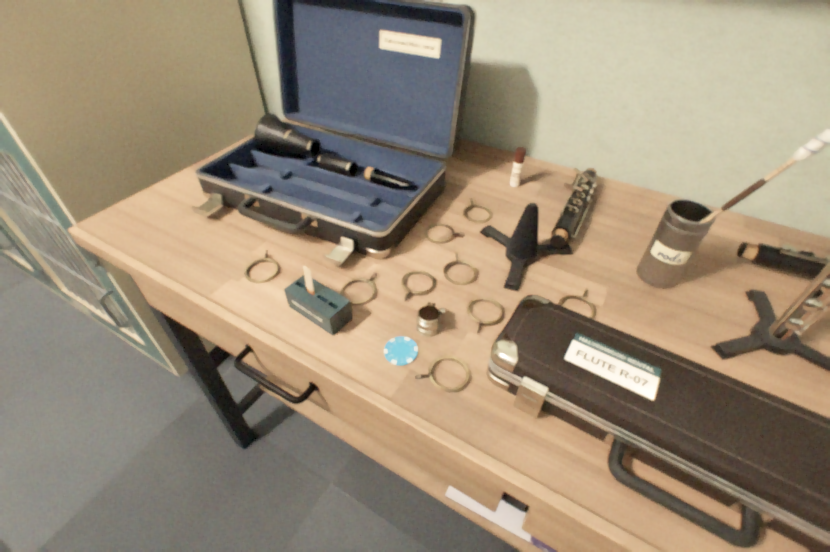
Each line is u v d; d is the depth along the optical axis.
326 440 1.201
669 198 0.745
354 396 0.467
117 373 1.350
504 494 0.521
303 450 1.179
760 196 0.698
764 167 0.672
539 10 0.702
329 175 0.724
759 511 0.358
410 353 0.496
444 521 1.055
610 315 0.546
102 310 1.294
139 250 0.627
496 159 0.838
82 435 1.202
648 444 0.385
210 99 1.018
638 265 0.603
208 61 0.980
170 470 1.136
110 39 0.800
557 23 0.700
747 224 0.692
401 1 0.636
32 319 1.506
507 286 0.577
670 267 0.557
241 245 0.638
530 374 0.420
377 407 0.452
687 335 0.524
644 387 0.405
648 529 0.368
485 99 0.841
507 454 0.414
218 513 1.061
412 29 0.680
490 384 0.470
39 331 1.468
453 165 0.819
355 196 0.722
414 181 0.737
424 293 0.565
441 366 0.487
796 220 0.693
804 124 0.616
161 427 1.222
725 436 0.371
